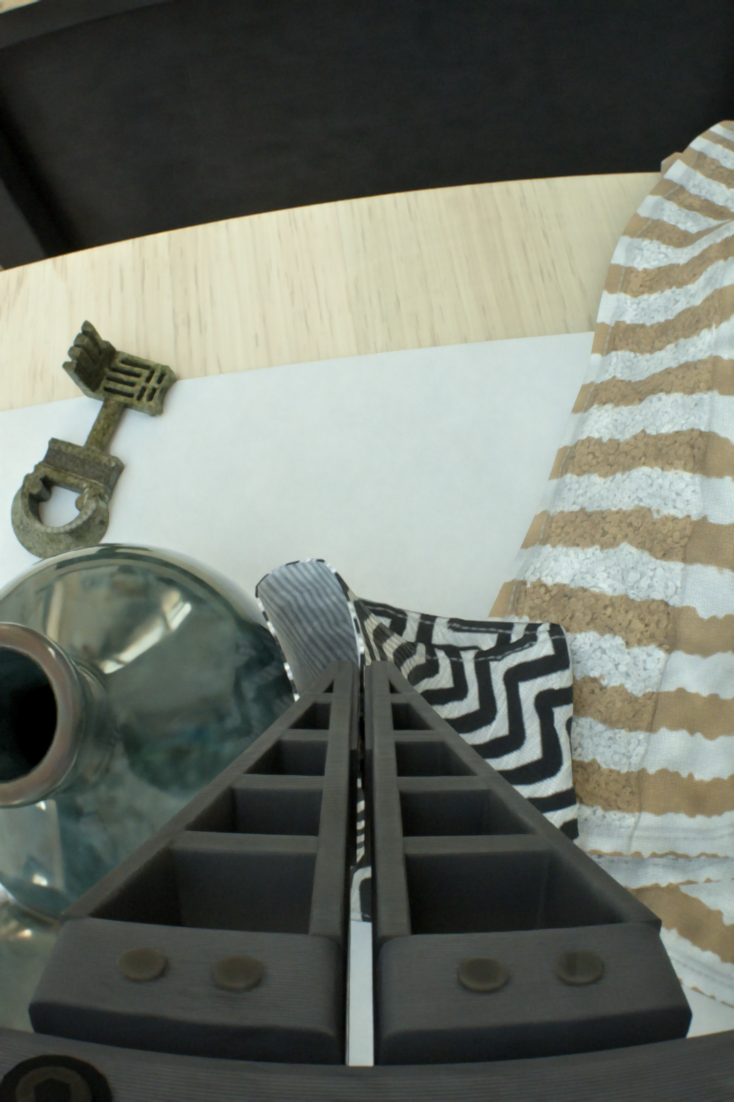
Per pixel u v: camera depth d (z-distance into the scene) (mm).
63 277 280
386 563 244
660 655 204
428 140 581
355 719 126
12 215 515
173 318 272
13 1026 145
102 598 175
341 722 122
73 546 247
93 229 614
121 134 521
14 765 144
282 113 533
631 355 245
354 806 118
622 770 207
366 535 247
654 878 207
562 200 281
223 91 502
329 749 112
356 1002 208
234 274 276
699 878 206
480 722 210
